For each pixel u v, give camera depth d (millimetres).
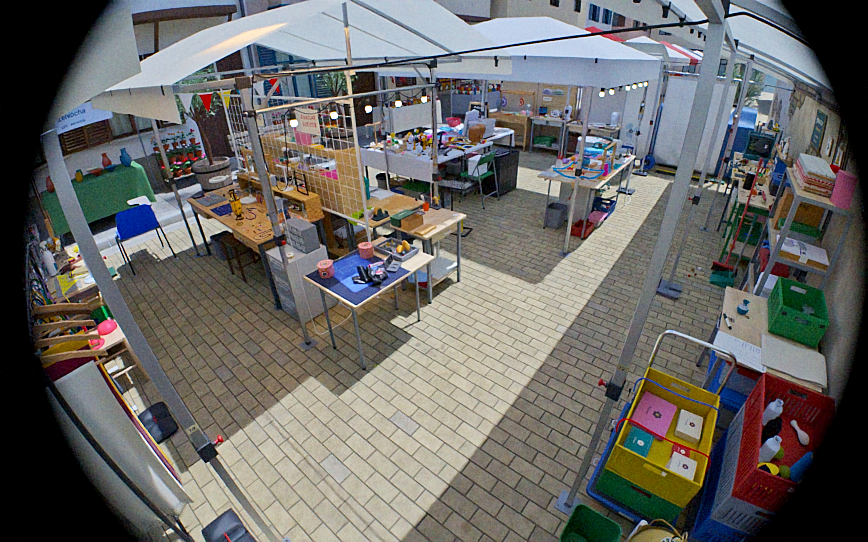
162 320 3276
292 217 3291
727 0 700
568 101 7151
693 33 3006
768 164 4810
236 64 7021
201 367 2777
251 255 4111
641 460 1547
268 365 2820
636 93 6877
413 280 3435
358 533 1774
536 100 8221
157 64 2390
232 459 2113
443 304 3471
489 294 3595
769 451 1321
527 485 1992
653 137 7005
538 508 1875
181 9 5364
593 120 7624
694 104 846
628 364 1278
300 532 1764
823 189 1960
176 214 5268
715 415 1688
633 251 4288
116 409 1161
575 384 2618
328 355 2911
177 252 4454
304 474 2058
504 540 1740
